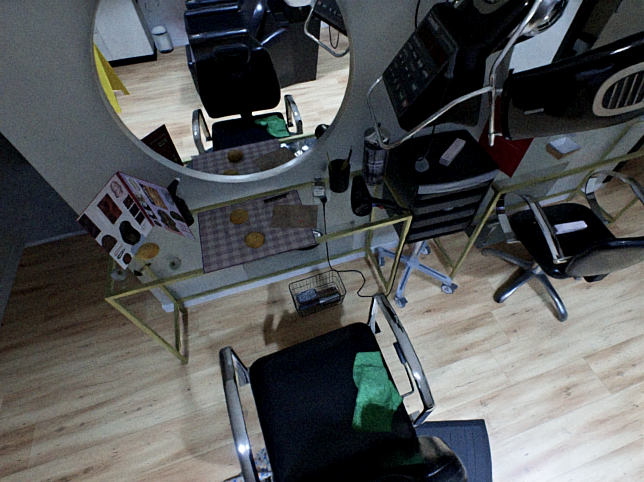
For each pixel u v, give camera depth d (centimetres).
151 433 160.7
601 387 169.6
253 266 192.1
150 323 195.0
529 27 77.7
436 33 84.7
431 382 172.5
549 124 80.0
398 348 136.8
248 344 186.4
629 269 211.3
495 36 74.9
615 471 148.5
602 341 183.8
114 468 152.5
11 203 256.8
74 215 248.0
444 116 87.2
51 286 211.4
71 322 196.3
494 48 76.8
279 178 147.1
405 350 111.6
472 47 73.9
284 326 192.4
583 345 182.7
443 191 134.9
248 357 182.0
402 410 120.3
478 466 149.7
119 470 152.0
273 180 146.9
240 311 198.6
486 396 168.0
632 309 194.9
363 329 137.4
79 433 161.3
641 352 179.8
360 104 130.9
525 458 152.0
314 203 167.0
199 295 190.7
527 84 73.2
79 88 96.9
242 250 128.3
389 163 154.0
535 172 209.4
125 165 119.7
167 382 174.8
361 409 116.6
